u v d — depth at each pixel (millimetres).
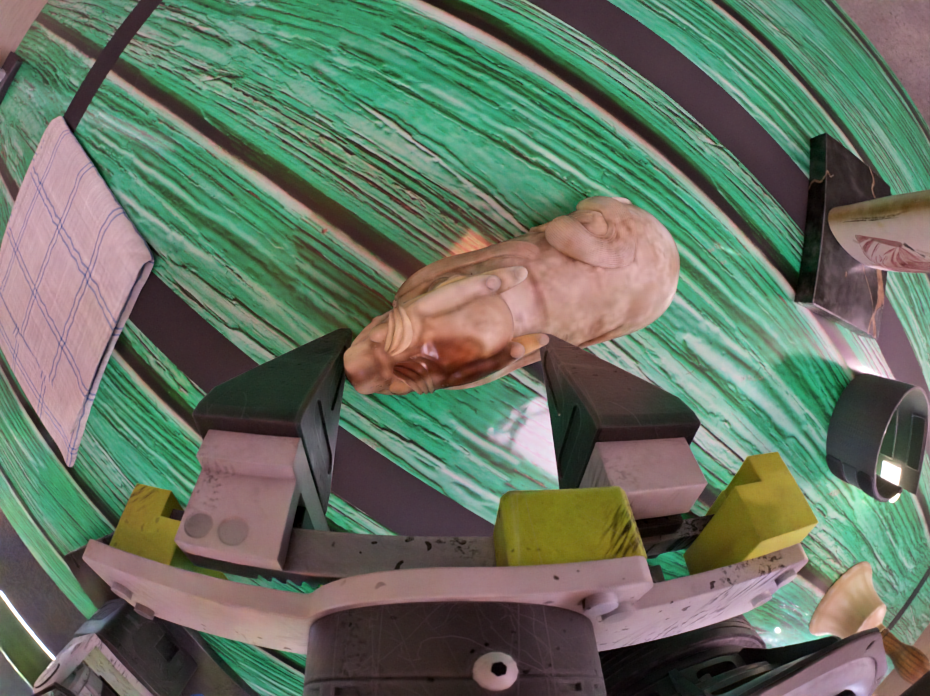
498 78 184
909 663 107
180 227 191
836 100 181
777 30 176
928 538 232
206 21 174
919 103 260
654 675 177
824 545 221
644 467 83
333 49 180
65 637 1149
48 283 183
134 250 178
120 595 60
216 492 73
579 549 62
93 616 187
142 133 182
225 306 196
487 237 194
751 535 70
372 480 208
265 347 199
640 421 89
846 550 223
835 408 205
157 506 78
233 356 199
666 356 201
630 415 91
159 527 73
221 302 196
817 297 180
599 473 86
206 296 196
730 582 67
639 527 86
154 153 184
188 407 203
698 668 166
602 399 98
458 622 51
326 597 58
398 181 190
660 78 183
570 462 105
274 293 196
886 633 155
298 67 181
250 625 64
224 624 65
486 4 178
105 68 173
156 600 62
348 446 205
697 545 89
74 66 169
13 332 187
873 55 173
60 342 188
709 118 186
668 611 68
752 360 202
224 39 176
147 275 191
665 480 80
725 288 197
